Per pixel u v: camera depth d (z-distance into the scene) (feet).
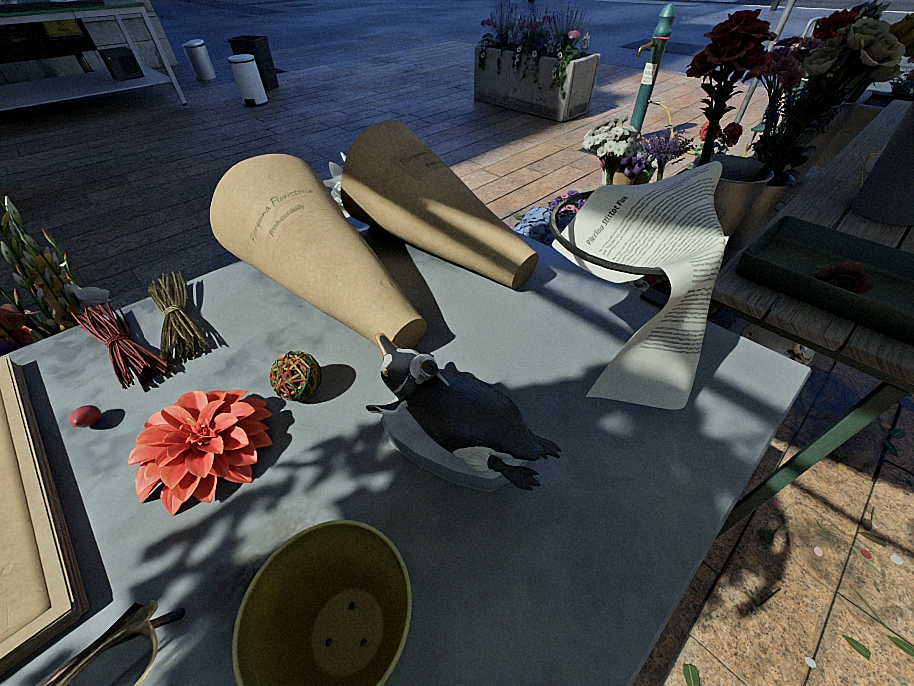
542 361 1.493
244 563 1.025
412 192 1.786
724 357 1.486
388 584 0.907
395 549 0.821
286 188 1.581
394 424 1.248
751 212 3.635
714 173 1.310
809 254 2.386
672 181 1.300
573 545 1.037
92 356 1.567
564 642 0.895
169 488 1.079
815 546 3.660
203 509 1.127
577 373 1.447
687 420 1.296
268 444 1.238
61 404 1.403
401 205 1.820
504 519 1.087
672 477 1.161
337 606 0.940
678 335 1.076
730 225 3.265
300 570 0.890
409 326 1.417
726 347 1.522
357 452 1.242
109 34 17.704
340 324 1.666
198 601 0.968
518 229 3.571
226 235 1.666
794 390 1.372
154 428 1.166
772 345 3.633
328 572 0.935
